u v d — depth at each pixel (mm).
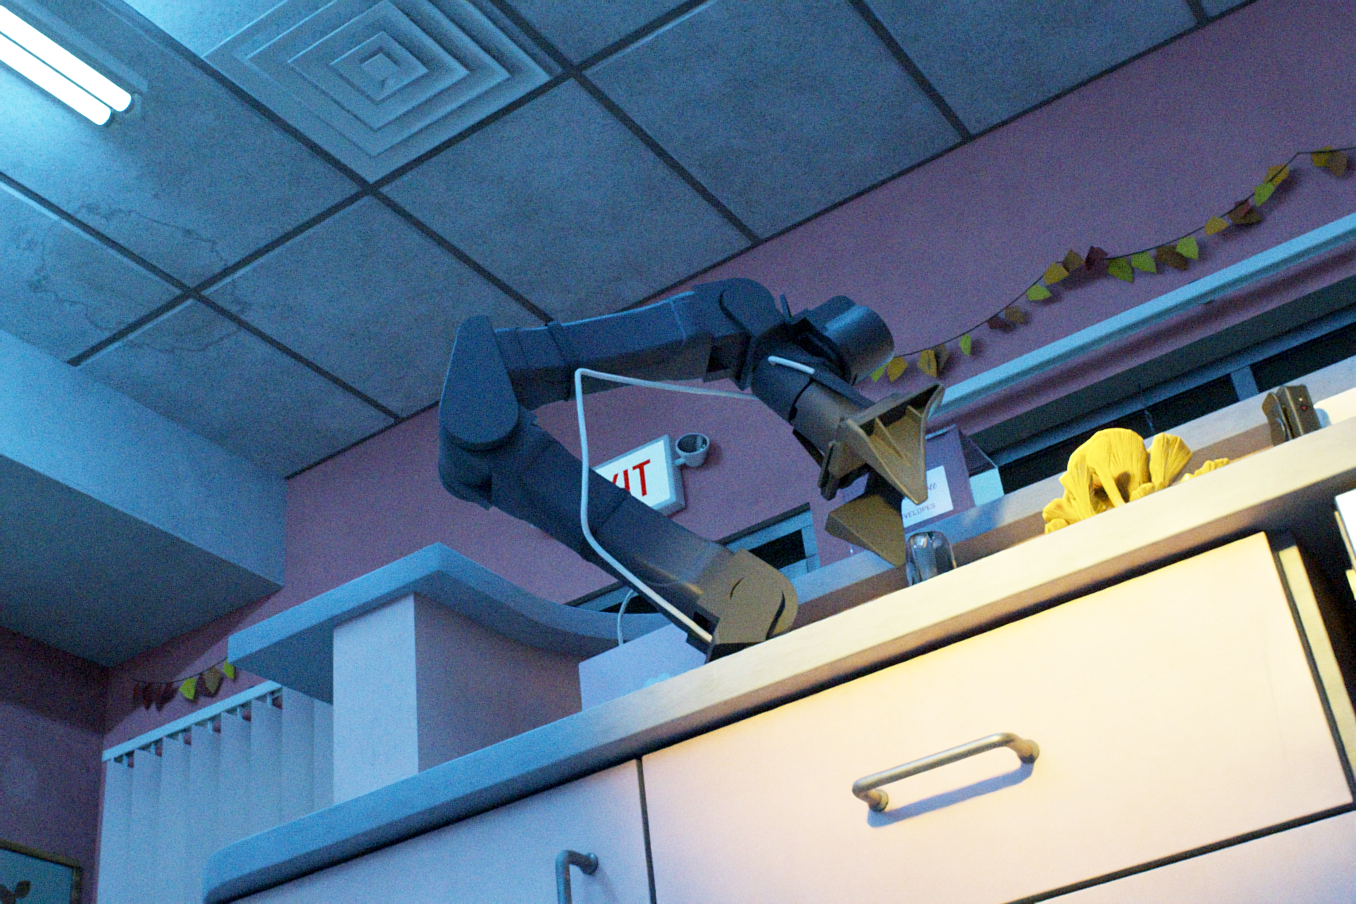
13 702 4884
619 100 3926
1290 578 931
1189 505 936
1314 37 3750
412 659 1482
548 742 1122
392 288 4405
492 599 1548
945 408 3817
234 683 4885
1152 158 3859
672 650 1470
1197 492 937
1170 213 3772
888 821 984
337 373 4698
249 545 4875
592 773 1133
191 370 4611
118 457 4561
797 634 1047
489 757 1145
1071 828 921
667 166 4143
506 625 1594
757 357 1455
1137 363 3662
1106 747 929
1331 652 902
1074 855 914
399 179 4076
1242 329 3588
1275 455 920
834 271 4254
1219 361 3667
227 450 4954
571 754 1107
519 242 4310
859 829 993
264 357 4601
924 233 4143
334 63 3708
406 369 4713
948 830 961
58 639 5057
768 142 4097
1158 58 3966
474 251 4324
